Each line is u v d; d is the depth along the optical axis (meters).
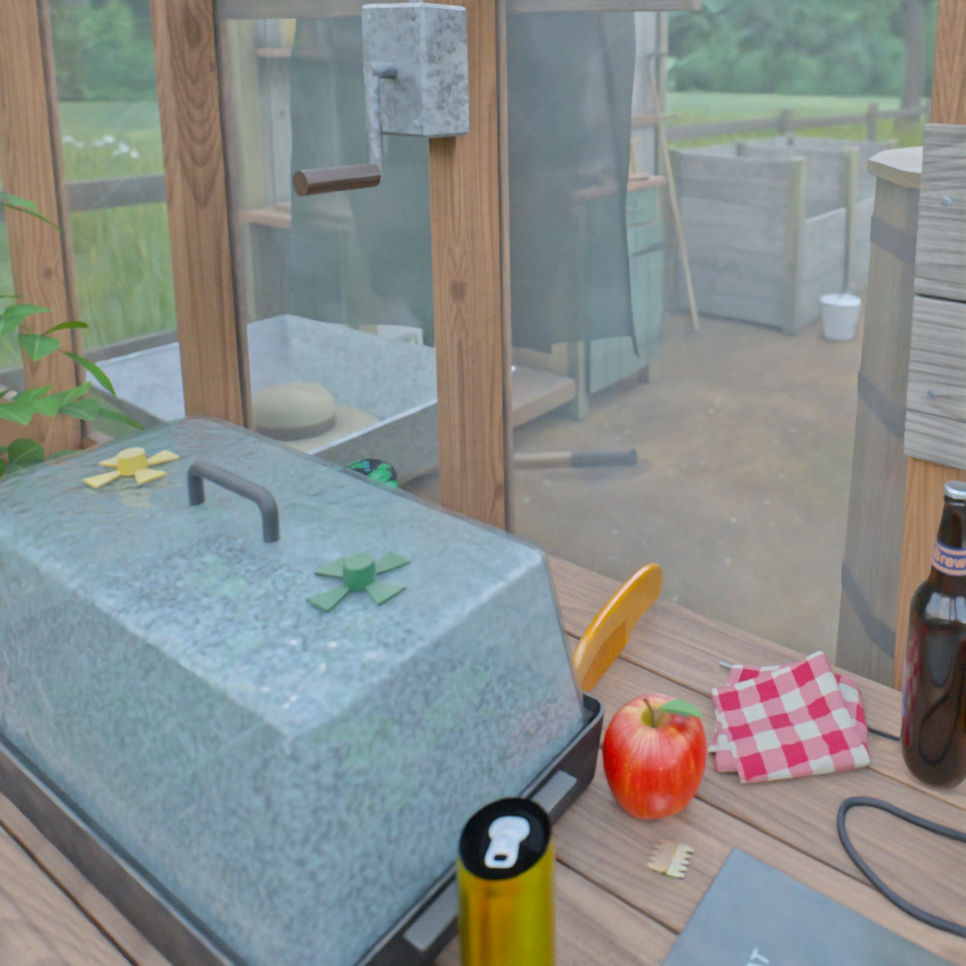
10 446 1.069
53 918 0.537
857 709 0.719
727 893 0.565
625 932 0.541
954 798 0.650
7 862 0.574
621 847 0.602
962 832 0.608
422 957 0.474
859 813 0.634
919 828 0.623
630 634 0.819
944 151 0.666
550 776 0.594
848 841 0.604
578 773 0.629
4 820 0.607
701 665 0.790
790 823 0.625
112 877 0.527
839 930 0.542
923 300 0.691
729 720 0.706
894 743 0.703
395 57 0.898
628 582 0.814
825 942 0.534
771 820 0.627
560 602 0.878
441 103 0.904
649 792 0.601
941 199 0.672
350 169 0.863
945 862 0.596
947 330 0.684
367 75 0.877
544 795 0.578
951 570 0.633
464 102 0.932
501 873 0.442
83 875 0.561
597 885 0.578
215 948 0.464
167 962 0.513
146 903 0.503
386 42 0.902
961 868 0.591
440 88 0.901
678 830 0.617
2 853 0.580
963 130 0.656
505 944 0.441
